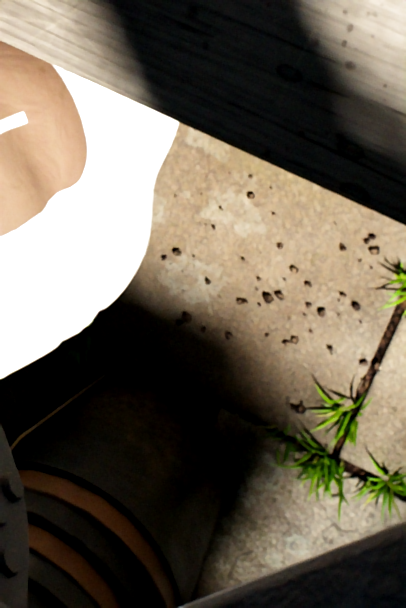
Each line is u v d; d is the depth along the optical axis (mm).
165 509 1290
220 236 1340
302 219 1299
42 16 409
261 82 389
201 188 1329
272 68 386
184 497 1324
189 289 1375
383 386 1327
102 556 1207
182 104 401
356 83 378
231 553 1469
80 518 1227
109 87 410
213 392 1407
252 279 1343
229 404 1406
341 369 1340
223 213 1330
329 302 1319
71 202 1128
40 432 1337
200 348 1394
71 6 404
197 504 1341
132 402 1383
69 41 408
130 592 1207
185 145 1320
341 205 1279
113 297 1267
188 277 1370
